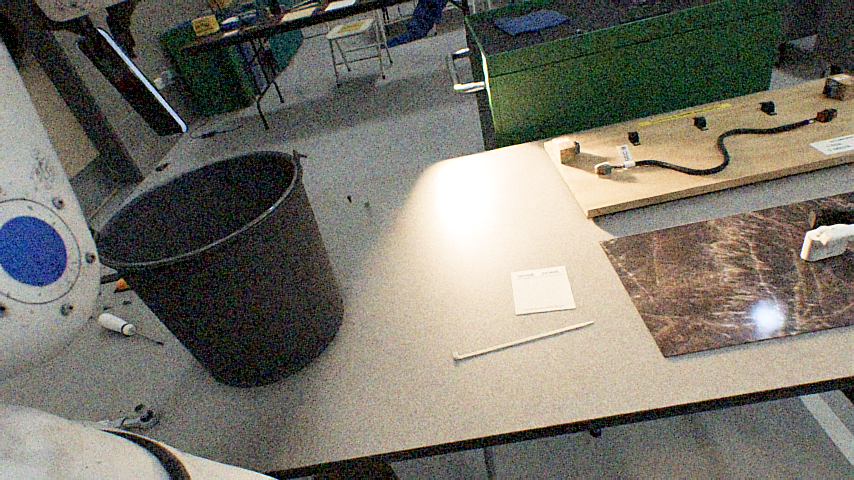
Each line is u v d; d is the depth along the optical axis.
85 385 0.832
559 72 1.149
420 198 1.089
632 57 1.136
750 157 0.902
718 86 1.186
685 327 0.660
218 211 0.844
